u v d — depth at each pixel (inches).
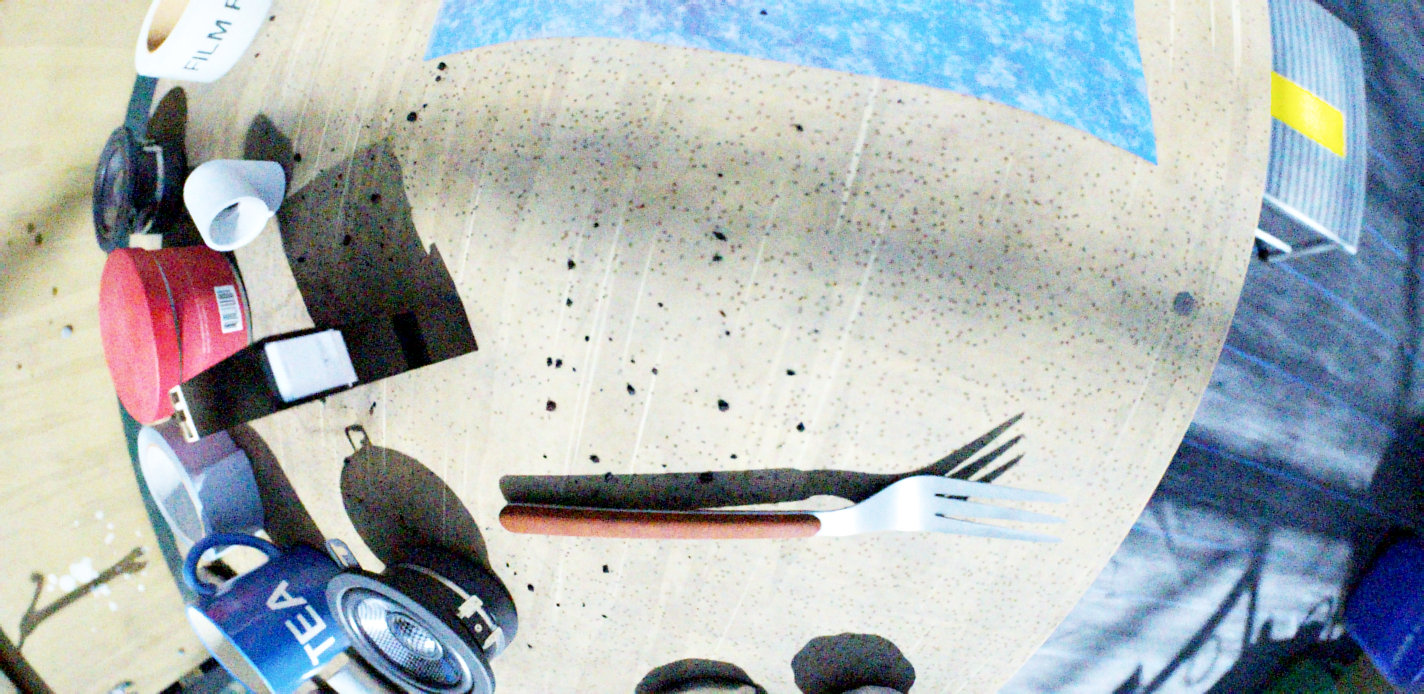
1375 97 19.72
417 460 8.65
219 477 9.28
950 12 5.13
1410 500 26.74
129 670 10.21
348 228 7.84
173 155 8.31
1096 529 6.35
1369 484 29.09
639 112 6.37
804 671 8.02
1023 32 4.98
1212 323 5.32
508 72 6.57
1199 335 5.40
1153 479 5.98
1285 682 33.49
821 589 7.51
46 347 7.97
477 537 8.78
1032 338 6.01
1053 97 5.13
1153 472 5.96
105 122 7.64
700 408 7.19
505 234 7.20
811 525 6.58
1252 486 33.85
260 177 7.35
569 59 6.36
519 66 6.53
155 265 6.84
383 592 7.13
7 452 6.55
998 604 6.95
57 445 8.63
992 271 5.93
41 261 7.17
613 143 6.54
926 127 5.68
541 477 8.07
